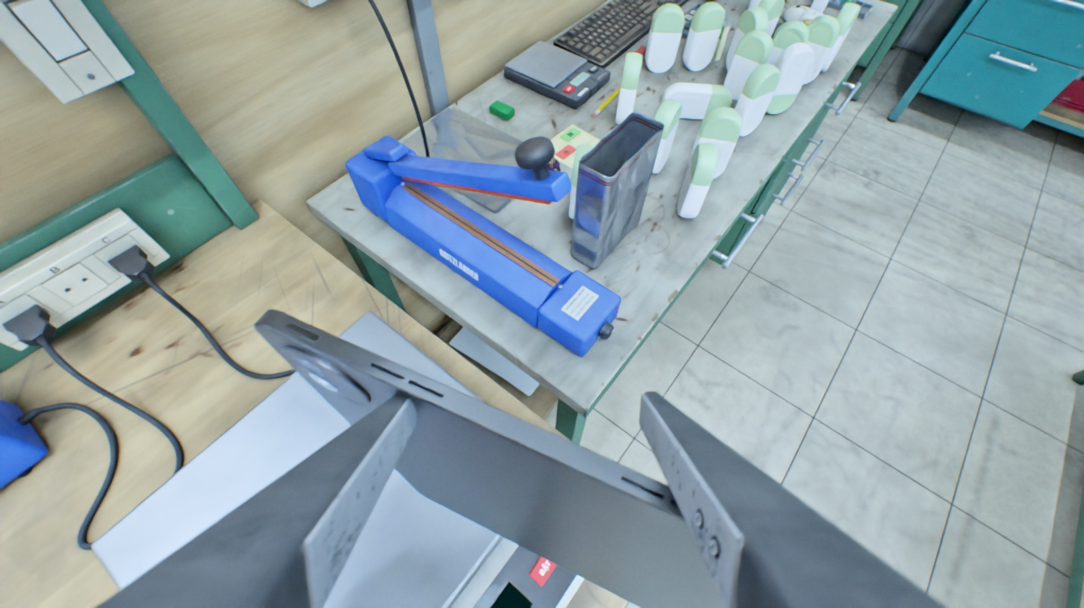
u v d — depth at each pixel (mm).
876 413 1443
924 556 1231
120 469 507
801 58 848
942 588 1192
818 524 78
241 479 410
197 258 664
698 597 189
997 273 1749
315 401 450
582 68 986
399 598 364
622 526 146
